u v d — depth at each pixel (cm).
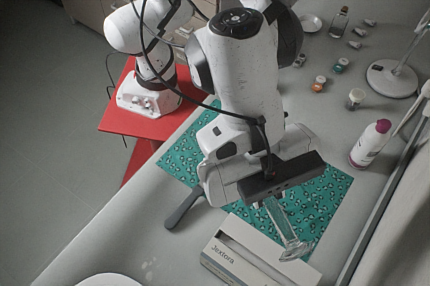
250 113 48.8
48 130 192.2
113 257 84.0
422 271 44.8
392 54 120.6
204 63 50.1
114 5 186.4
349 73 115.8
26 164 181.4
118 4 186.3
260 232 80.2
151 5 94.4
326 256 85.4
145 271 82.6
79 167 181.2
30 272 154.8
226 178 56.2
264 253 77.8
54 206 170.3
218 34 44.2
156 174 95.4
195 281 81.7
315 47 121.6
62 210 169.3
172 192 92.8
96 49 224.0
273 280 75.0
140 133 119.7
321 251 85.9
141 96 119.0
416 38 98.5
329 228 88.9
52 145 187.5
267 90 47.3
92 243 85.6
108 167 181.6
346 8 116.8
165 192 92.8
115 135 191.6
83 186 175.9
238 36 43.5
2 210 168.7
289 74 115.0
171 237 86.7
